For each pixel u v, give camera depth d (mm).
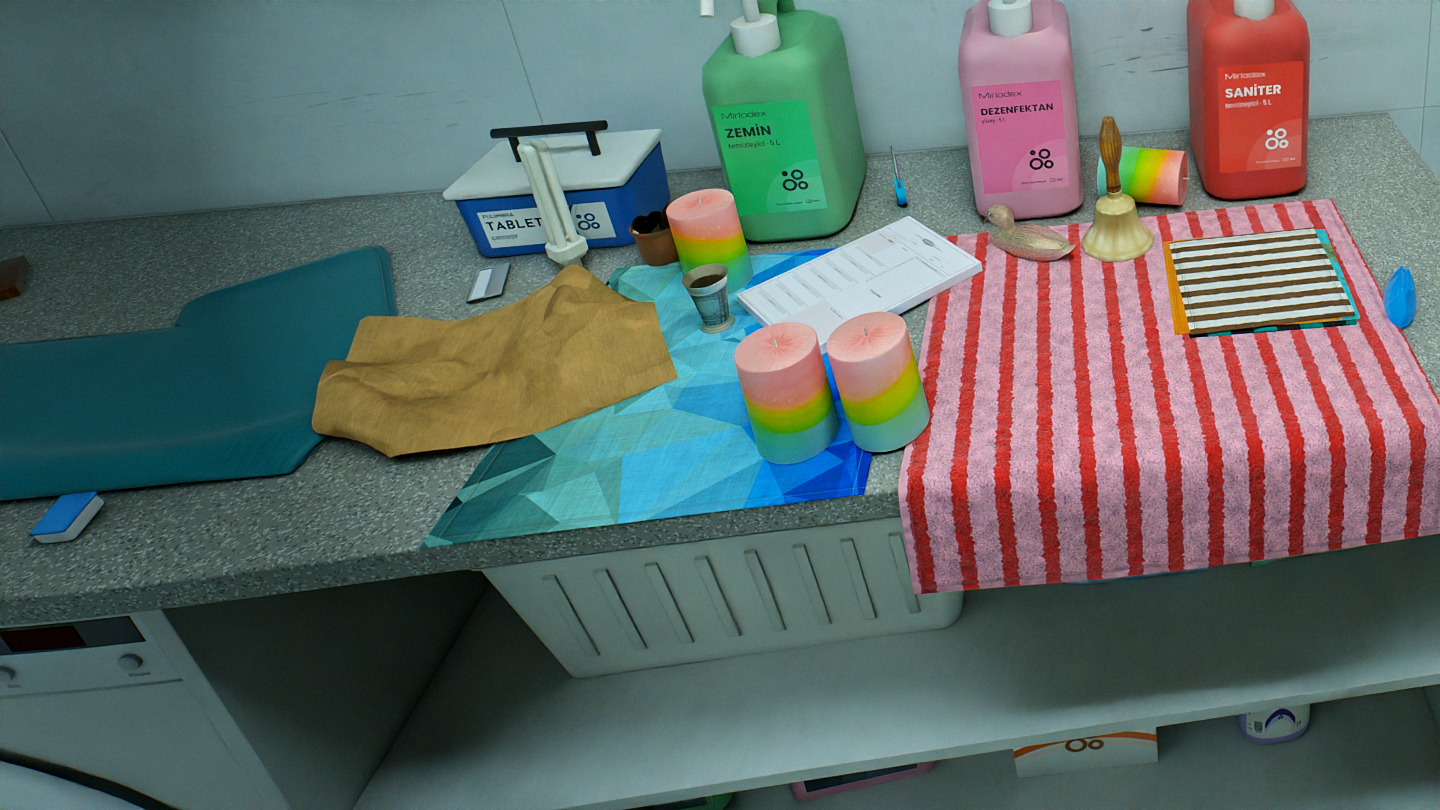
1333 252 1085
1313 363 920
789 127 1084
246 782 909
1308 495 841
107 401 912
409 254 1146
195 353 973
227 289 1071
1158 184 1167
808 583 1036
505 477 820
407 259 1136
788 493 795
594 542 778
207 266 1136
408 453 851
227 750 890
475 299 1052
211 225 1222
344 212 1242
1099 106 1366
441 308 1045
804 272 1065
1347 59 1387
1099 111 1369
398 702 1030
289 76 1206
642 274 1091
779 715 1029
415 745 1015
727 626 1054
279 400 906
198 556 758
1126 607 1135
